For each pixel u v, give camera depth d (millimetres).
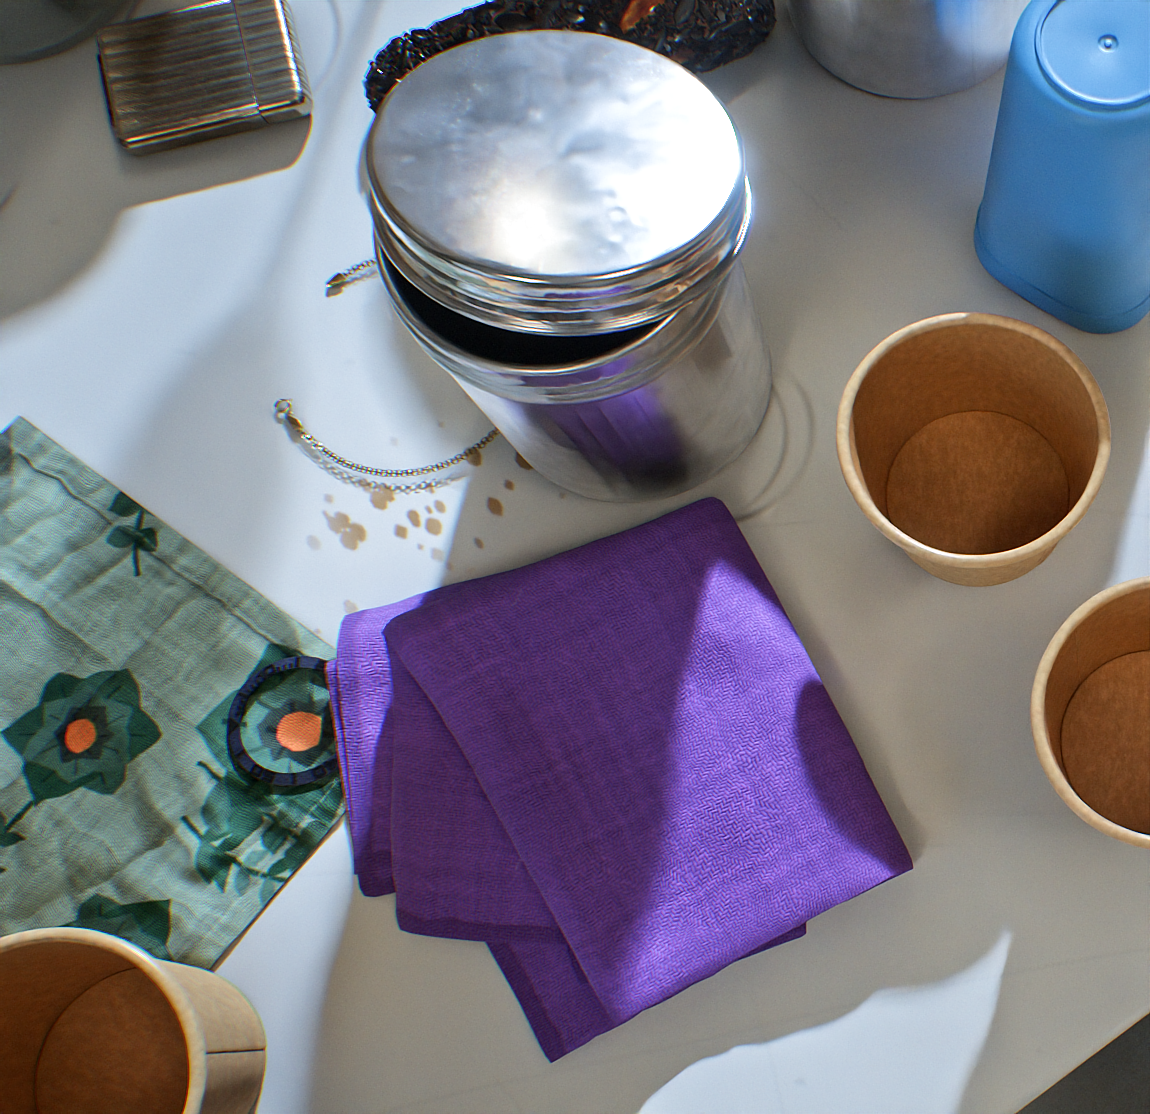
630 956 403
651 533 425
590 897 404
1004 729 441
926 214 480
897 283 474
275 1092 406
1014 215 437
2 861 414
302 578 440
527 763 410
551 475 437
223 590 437
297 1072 407
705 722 417
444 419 454
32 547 437
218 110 463
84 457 445
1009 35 480
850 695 441
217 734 426
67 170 467
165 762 424
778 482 456
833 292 472
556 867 403
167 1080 398
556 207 346
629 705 418
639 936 406
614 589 420
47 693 426
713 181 359
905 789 435
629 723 417
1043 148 398
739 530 438
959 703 442
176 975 374
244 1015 398
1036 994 423
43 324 454
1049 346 411
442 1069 409
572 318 347
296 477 447
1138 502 461
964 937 426
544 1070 411
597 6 468
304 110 471
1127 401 468
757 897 410
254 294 460
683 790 413
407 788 414
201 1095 352
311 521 444
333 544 443
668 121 367
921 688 443
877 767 436
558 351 460
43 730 423
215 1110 373
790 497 455
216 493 445
